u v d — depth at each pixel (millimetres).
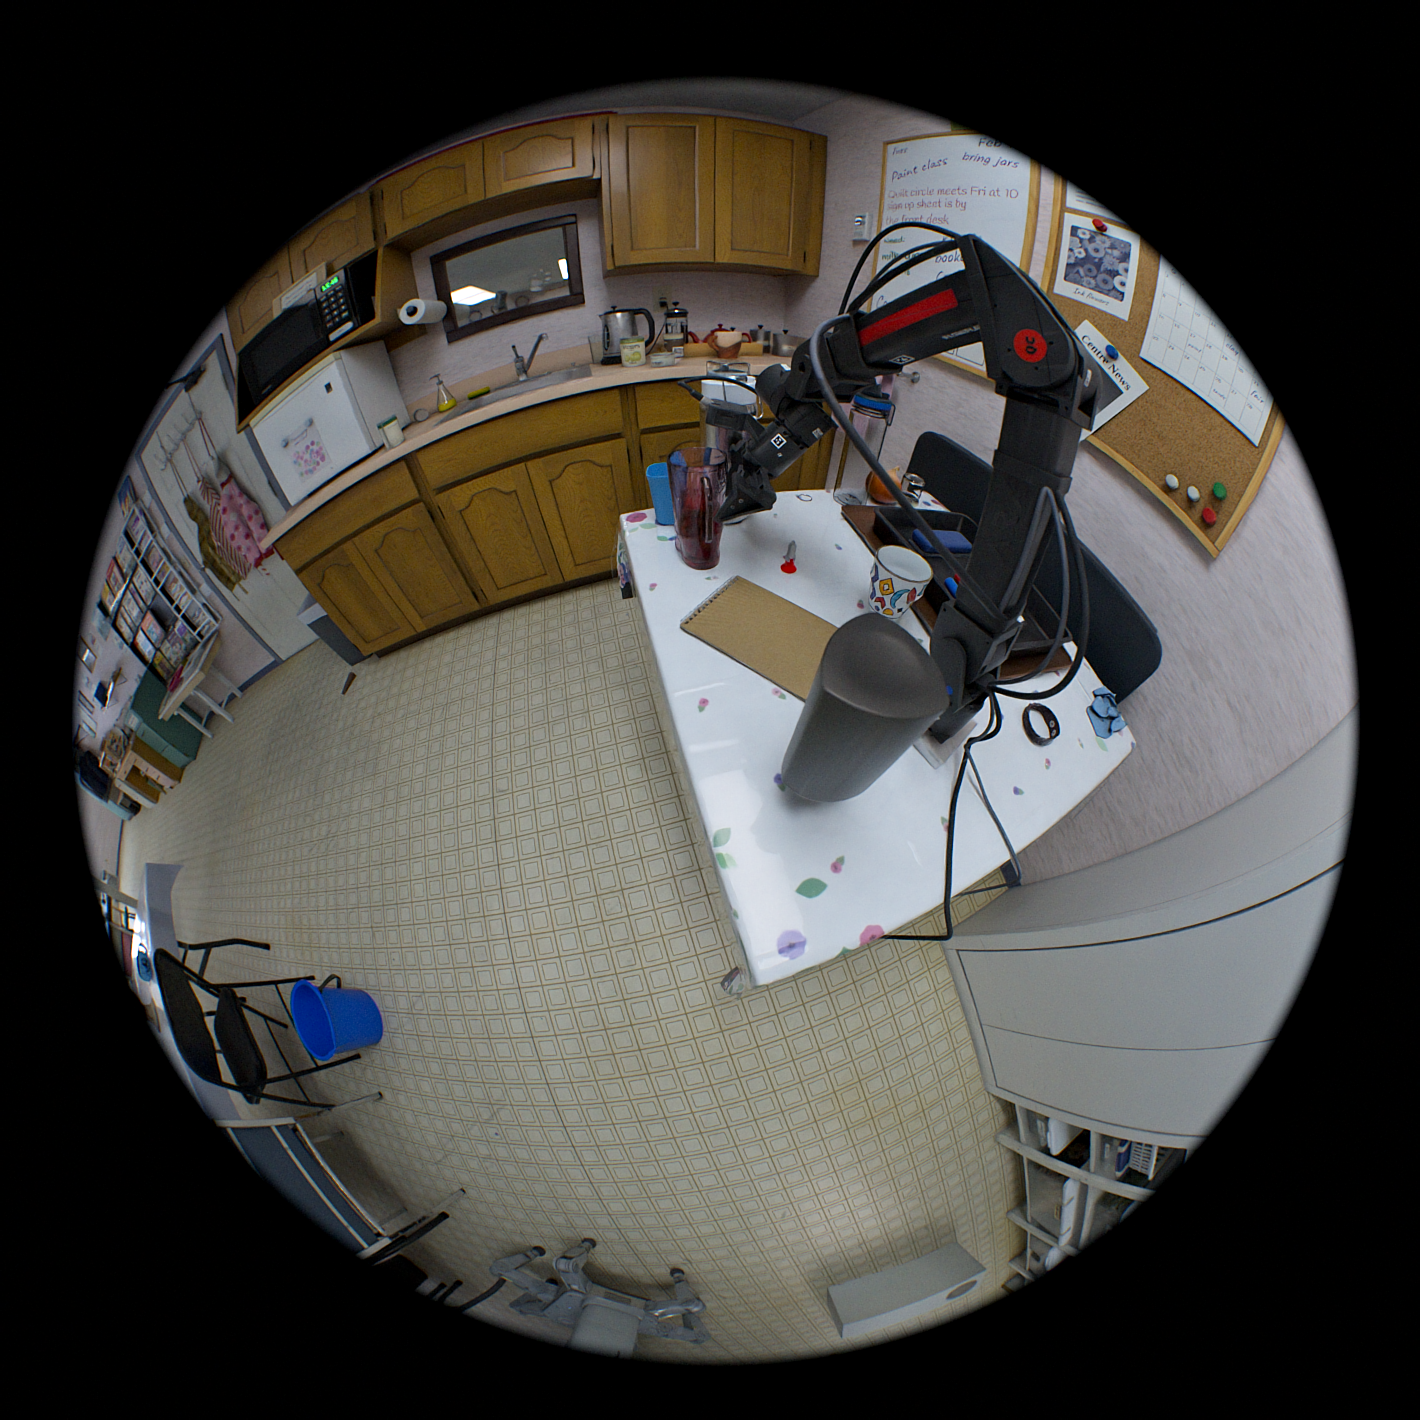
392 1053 604
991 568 227
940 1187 392
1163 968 201
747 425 356
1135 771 483
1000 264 59
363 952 773
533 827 1059
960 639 282
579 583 1592
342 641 1265
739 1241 354
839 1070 703
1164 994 179
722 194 379
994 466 179
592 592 1584
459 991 776
